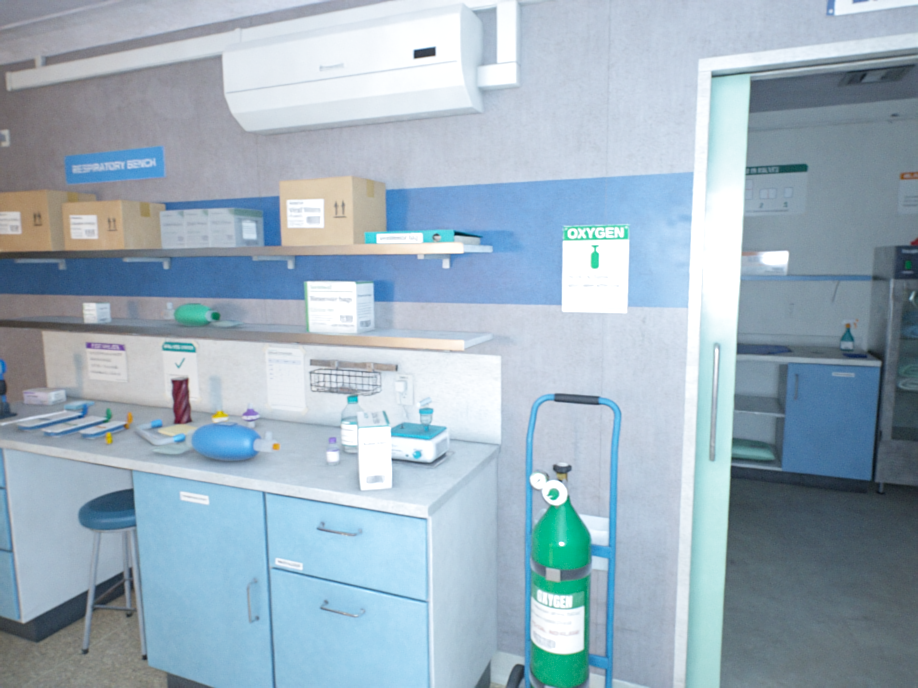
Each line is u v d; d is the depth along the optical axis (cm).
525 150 205.4
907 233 428.3
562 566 173.5
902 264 382.2
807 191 447.9
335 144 232.4
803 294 457.1
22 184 301.2
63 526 263.4
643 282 196.4
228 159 252.2
